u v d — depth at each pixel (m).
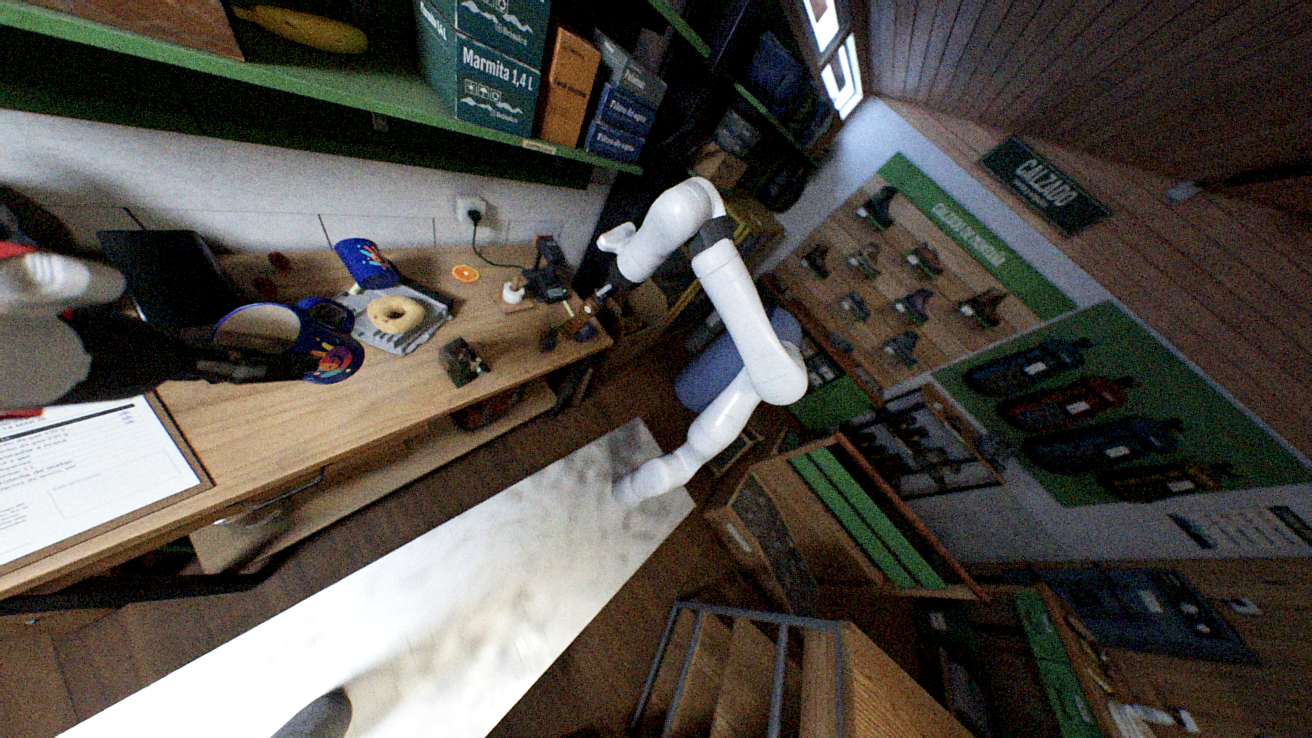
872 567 1.786
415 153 0.714
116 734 0.386
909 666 2.051
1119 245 1.749
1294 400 1.591
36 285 0.169
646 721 1.137
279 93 0.520
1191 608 1.770
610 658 1.234
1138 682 1.749
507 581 0.673
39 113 0.412
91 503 0.398
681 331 2.775
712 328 2.565
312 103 0.553
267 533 0.839
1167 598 1.871
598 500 0.882
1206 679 1.632
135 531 0.406
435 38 0.464
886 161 2.231
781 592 1.670
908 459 2.886
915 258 2.217
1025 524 2.503
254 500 0.550
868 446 2.891
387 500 1.149
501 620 0.632
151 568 0.824
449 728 0.522
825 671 0.807
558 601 0.700
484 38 0.460
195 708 0.421
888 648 2.043
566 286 1.157
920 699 0.792
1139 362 1.843
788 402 0.462
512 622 0.639
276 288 0.632
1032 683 2.017
